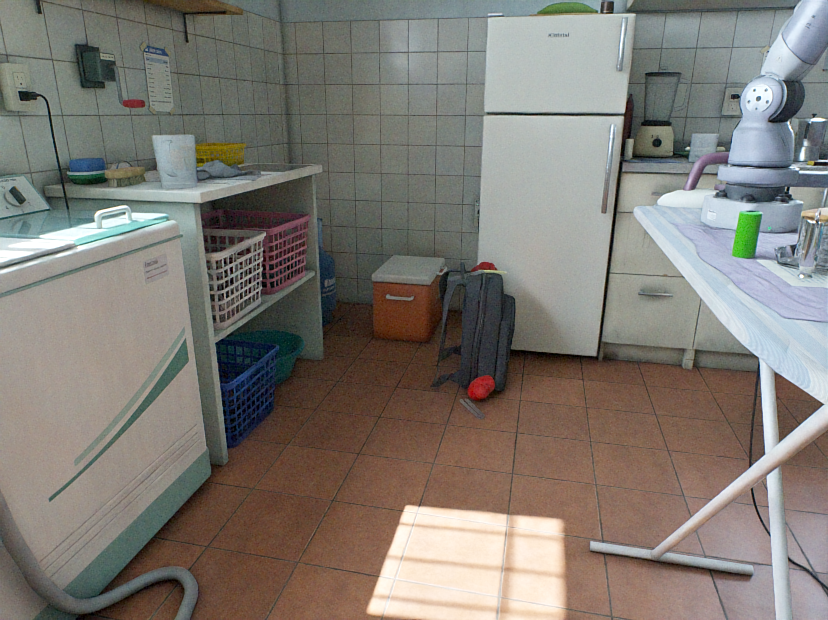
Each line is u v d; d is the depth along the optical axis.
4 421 1.040
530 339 2.622
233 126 2.629
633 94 2.769
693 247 0.857
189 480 1.628
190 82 2.293
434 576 1.411
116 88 1.906
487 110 2.356
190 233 1.608
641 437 2.022
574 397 2.303
